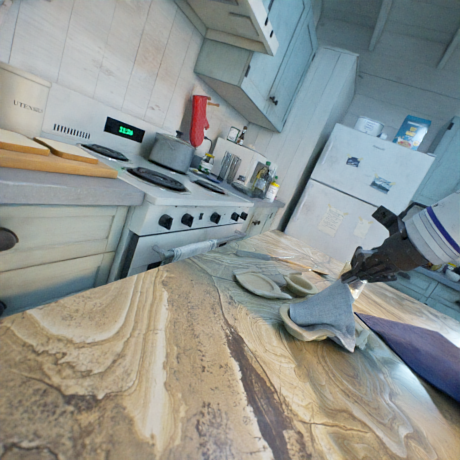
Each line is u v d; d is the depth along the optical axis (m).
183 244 0.912
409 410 0.457
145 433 0.253
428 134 2.351
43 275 0.552
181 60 1.313
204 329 0.438
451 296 1.917
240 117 2.097
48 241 0.534
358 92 2.529
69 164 0.528
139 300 0.438
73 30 0.862
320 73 1.993
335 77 1.956
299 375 0.426
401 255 0.459
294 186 2.159
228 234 1.264
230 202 1.073
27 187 0.410
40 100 0.666
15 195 0.400
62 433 0.225
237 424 0.301
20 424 0.219
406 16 2.216
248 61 1.294
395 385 0.514
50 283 0.586
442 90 2.277
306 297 0.758
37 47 0.802
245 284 0.643
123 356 0.324
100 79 1.014
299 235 2.137
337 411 0.385
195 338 0.408
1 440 0.204
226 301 0.553
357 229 1.964
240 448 0.277
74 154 0.569
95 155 0.852
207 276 0.625
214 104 1.609
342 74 1.936
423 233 0.423
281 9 1.324
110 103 1.096
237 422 0.304
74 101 0.906
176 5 1.143
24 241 0.491
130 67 1.097
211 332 0.438
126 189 0.608
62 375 0.271
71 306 0.363
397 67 2.386
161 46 1.176
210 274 0.642
